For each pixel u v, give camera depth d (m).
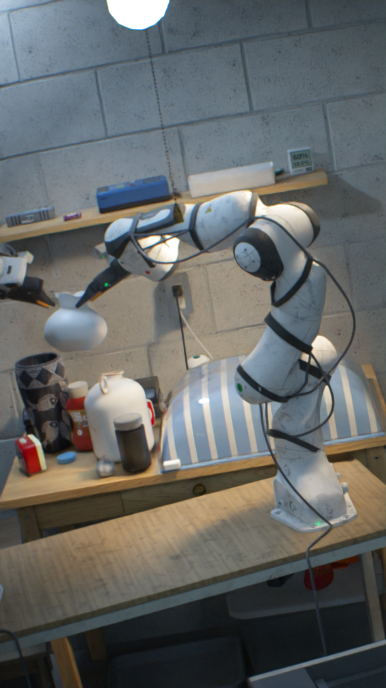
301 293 3.031
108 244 3.221
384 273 4.054
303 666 2.417
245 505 3.416
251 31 3.774
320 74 3.837
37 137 3.811
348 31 3.802
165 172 3.886
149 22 1.418
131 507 3.613
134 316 4.022
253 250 2.959
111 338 4.037
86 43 3.736
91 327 3.444
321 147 3.910
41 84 3.761
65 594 3.088
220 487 3.619
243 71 3.810
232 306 4.042
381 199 3.980
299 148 3.836
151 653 4.226
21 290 3.299
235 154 3.891
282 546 3.169
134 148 3.852
